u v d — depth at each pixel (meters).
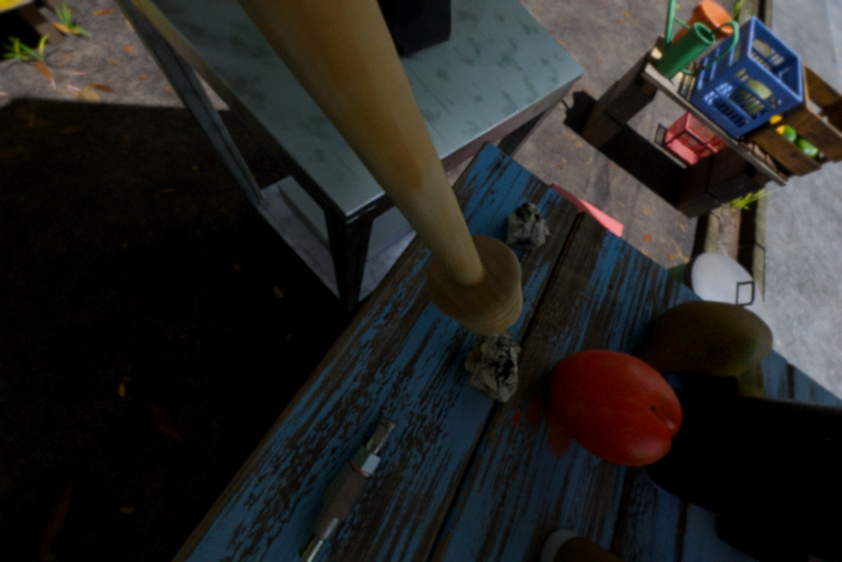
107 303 0.732
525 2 1.768
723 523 0.242
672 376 0.278
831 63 3.144
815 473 0.148
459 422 0.206
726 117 1.167
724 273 0.842
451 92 0.317
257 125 0.251
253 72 0.251
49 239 0.736
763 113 1.187
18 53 0.830
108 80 0.896
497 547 0.189
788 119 1.078
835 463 0.143
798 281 1.610
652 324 0.291
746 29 1.133
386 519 0.176
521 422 0.219
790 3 3.393
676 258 1.462
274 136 0.239
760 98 1.071
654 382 0.177
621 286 0.294
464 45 0.348
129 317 0.737
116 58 0.924
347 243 0.299
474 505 0.193
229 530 0.154
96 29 0.933
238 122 0.982
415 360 0.210
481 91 0.332
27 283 0.698
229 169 0.623
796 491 0.152
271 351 0.808
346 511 0.156
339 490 0.158
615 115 1.371
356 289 0.585
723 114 1.162
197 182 0.884
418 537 0.178
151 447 0.677
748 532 0.228
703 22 1.125
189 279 0.801
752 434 0.175
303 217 0.729
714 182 1.427
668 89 1.181
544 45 0.400
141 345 0.727
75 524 0.607
